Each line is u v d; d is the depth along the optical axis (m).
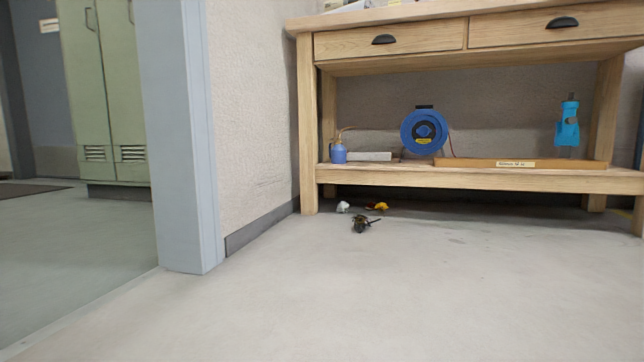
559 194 1.648
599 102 1.468
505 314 0.709
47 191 2.234
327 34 1.391
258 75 1.221
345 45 1.376
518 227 1.315
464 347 0.605
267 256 1.051
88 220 1.508
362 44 1.355
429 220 1.431
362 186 1.948
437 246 1.118
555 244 1.122
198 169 0.885
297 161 1.653
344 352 0.596
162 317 0.715
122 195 1.933
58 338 0.648
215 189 0.963
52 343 0.632
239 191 1.117
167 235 0.933
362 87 1.862
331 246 1.132
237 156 1.097
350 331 0.657
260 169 1.262
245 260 1.021
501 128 1.685
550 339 0.624
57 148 2.818
